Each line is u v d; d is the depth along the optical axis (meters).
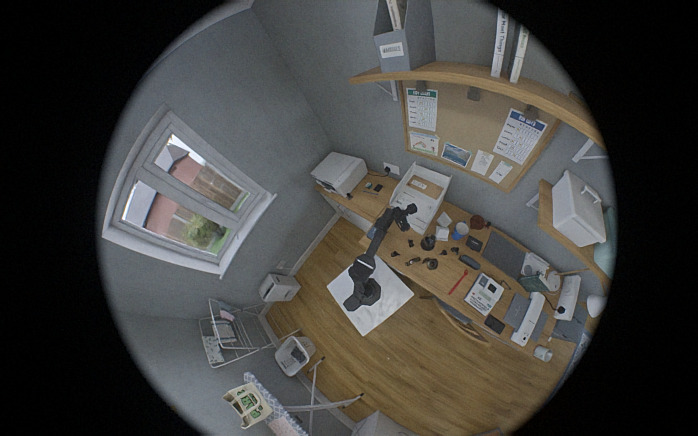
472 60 0.192
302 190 1.354
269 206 1.152
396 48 0.185
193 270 0.743
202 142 0.574
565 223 0.175
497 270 0.609
